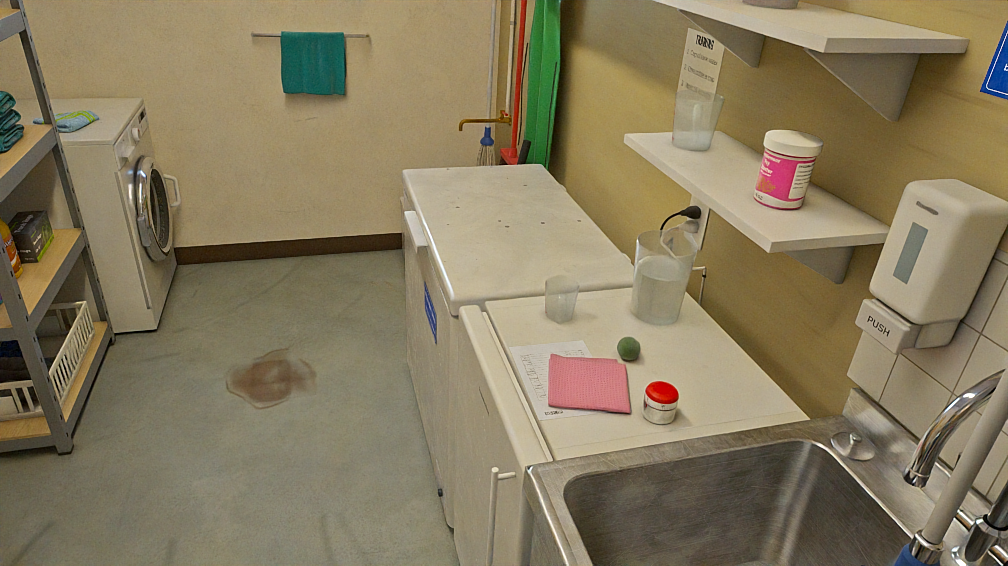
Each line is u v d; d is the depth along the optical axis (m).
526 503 1.178
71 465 2.205
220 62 3.003
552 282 1.706
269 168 3.287
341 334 2.943
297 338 2.899
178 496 2.118
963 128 0.973
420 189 2.203
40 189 2.487
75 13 2.772
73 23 2.787
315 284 3.305
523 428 1.231
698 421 1.269
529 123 2.647
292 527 2.038
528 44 2.851
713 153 1.403
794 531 1.239
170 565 1.902
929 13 1.010
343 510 2.105
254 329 2.941
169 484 2.158
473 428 1.539
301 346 2.850
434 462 2.184
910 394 1.097
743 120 1.469
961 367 1.004
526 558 1.251
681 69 1.693
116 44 2.864
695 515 1.189
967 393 0.756
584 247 1.892
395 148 3.405
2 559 1.890
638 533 1.170
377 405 2.546
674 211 1.789
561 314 1.575
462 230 1.947
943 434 0.763
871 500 1.064
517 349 1.440
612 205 2.167
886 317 1.006
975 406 0.750
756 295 1.477
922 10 1.021
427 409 2.243
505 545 1.322
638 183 1.977
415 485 2.210
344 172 3.395
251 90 3.093
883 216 1.125
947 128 0.997
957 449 1.022
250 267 3.418
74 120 2.525
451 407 1.795
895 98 1.057
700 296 1.683
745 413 1.296
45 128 2.321
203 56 2.973
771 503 1.233
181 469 2.216
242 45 2.993
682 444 1.137
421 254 2.070
